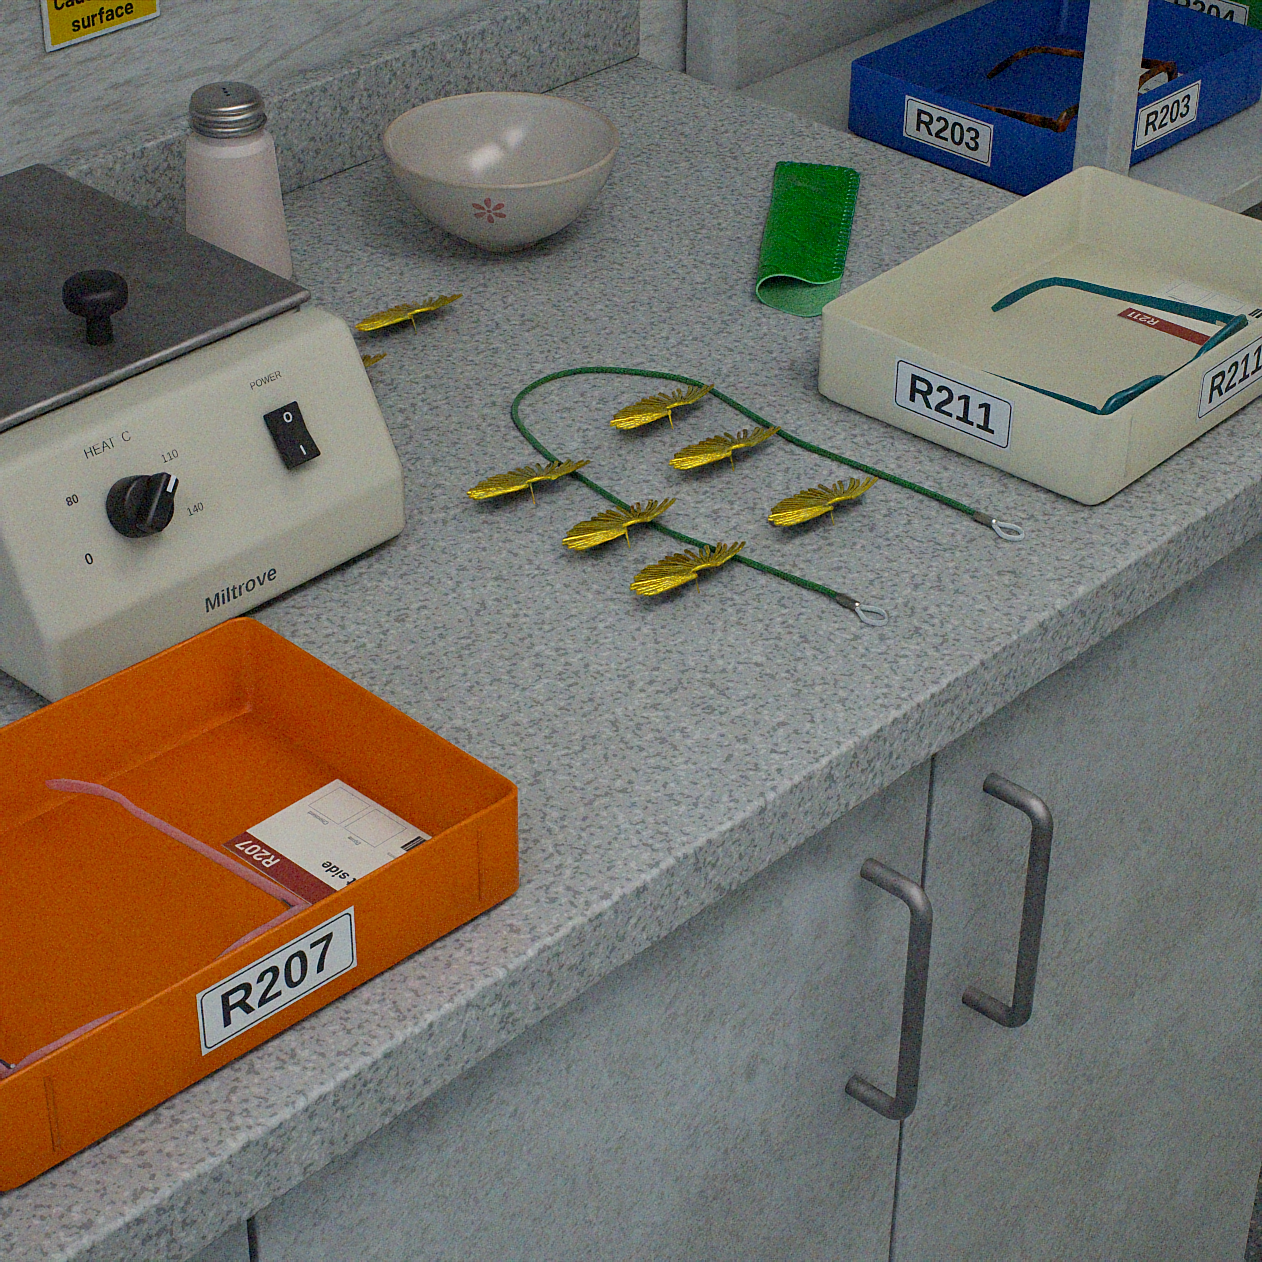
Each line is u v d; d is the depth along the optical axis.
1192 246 1.504
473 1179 1.112
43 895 1.058
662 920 1.102
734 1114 1.250
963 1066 1.407
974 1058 1.413
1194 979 1.588
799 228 1.550
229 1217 0.968
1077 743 1.360
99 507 1.159
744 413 1.390
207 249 1.286
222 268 1.270
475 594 1.250
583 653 1.211
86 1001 1.008
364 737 1.109
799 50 1.942
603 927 1.072
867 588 1.257
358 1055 0.994
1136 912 1.491
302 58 1.602
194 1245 0.959
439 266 1.528
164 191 1.536
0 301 1.240
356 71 1.608
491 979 1.031
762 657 1.210
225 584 1.203
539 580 1.260
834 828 1.217
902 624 1.233
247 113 1.441
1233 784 1.521
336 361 1.240
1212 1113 1.692
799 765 1.144
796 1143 1.305
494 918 1.059
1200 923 1.563
